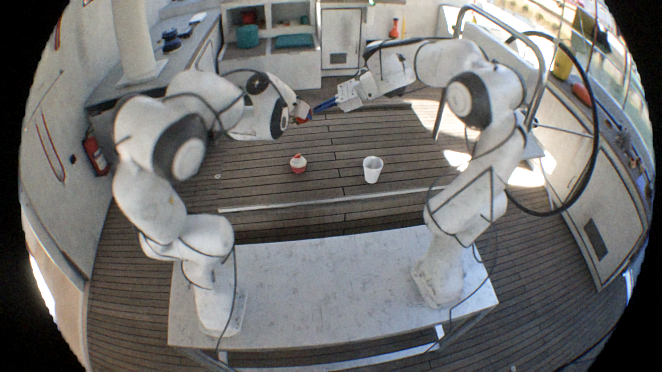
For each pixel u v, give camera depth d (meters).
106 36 1.832
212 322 0.798
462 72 0.553
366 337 0.846
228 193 1.188
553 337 1.333
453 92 0.556
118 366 1.124
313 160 1.334
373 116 1.585
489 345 1.386
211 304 0.803
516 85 0.553
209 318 0.796
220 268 0.795
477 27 1.065
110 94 1.682
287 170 1.287
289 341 0.829
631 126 1.498
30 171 0.923
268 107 0.772
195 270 0.725
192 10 3.088
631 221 1.147
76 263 1.382
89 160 1.706
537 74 0.817
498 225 2.001
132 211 0.445
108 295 1.474
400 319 0.887
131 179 0.432
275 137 0.811
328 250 1.071
